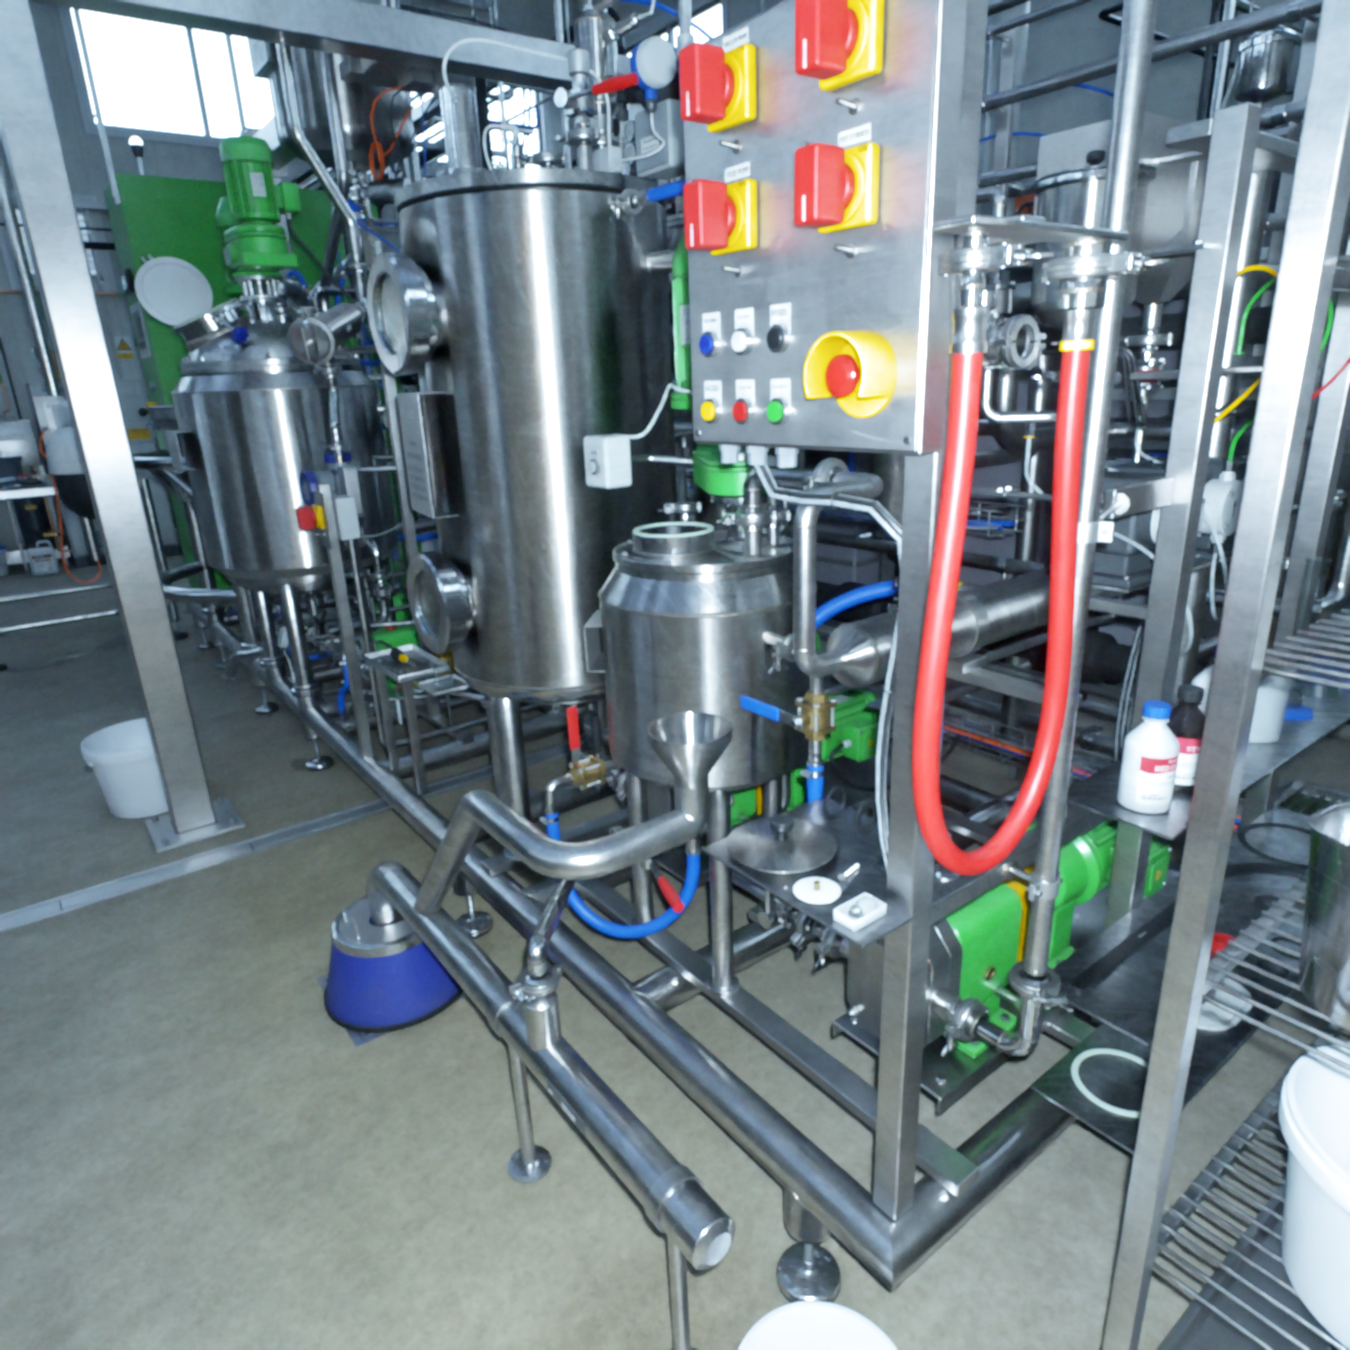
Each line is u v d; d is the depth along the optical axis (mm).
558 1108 1733
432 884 1628
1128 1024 1190
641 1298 1368
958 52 750
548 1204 1531
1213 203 1126
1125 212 872
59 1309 1388
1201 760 824
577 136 1695
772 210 918
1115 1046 1424
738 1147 1629
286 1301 1386
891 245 813
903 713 981
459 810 1410
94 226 7691
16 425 7242
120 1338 1342
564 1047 1376
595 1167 1600
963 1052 1418
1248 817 1758
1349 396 1490
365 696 3217
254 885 2565
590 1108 1263
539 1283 1398
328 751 3498
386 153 3140
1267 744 1308
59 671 4686
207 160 8078
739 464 1493
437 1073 1834
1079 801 1162
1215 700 802
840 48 767
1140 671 1337
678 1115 1705
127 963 2234
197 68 7917
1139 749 1105
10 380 7411
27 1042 1972
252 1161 1642
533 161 1788
